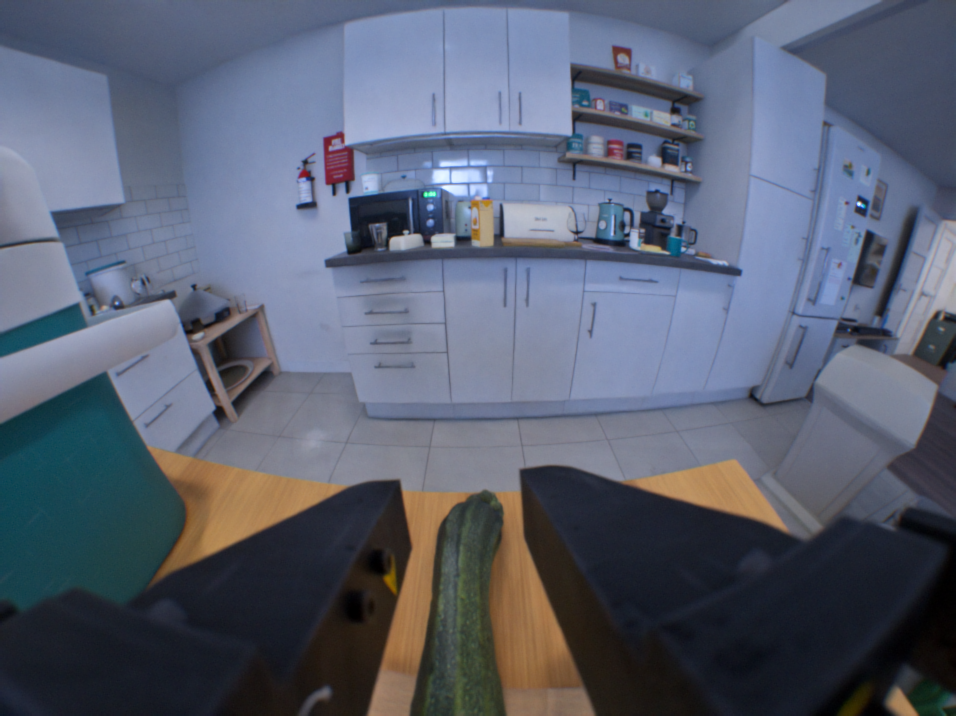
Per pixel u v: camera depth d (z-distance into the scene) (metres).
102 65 0.523
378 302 1.283
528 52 0.963
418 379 1.464
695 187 1.405
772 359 1.443
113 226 0.901
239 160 1.366
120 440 0.095
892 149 1.009
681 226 1.383
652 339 1.373
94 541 0.066
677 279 1.227
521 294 1.275
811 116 0.743
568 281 1.247
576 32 1.085
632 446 1.397
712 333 1.355
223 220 1.543
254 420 1.563
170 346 1.072
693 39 1.000
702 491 0.170
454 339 1.369
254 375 1.765
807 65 0.618
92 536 0.065
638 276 1.228
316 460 1.328
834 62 0.638
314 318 1.919
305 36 1.029
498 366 1.434
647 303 1.287
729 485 0.169
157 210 1.194
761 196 0.996
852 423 0.613
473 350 1.395
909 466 0.762
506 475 1.290
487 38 0.929
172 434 1.047
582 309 1.305
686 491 0.173
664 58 1.107
